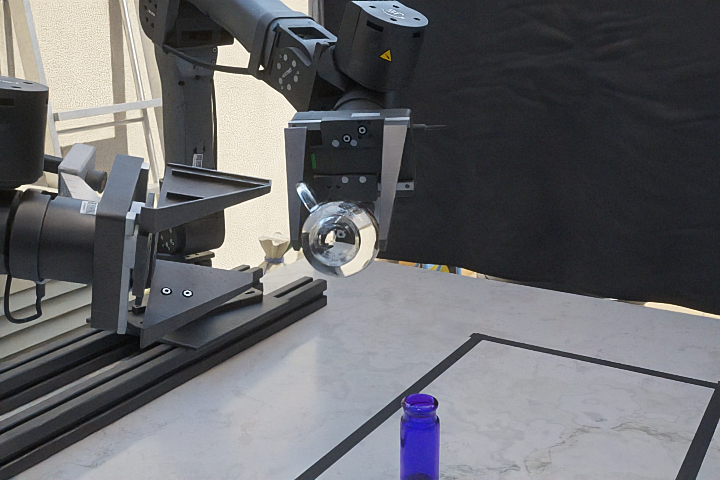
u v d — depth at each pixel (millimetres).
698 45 1147
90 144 2443
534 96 1278
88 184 618
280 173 3257
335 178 703
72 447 860
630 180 1229
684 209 1209
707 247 1198
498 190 1342
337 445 861
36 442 833
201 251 1065
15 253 536
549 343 1114
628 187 1232
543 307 1245
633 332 1149
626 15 1181
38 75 2101
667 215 1222
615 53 1200
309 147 690
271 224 3252
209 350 1034
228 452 849
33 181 549
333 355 1080
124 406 921
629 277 1261
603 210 1259
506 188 1333
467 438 874
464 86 1342
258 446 860
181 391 983
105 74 2456
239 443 866
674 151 1196
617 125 1220
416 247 1451
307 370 1037
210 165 1038
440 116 1373
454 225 1417
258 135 3109
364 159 693
